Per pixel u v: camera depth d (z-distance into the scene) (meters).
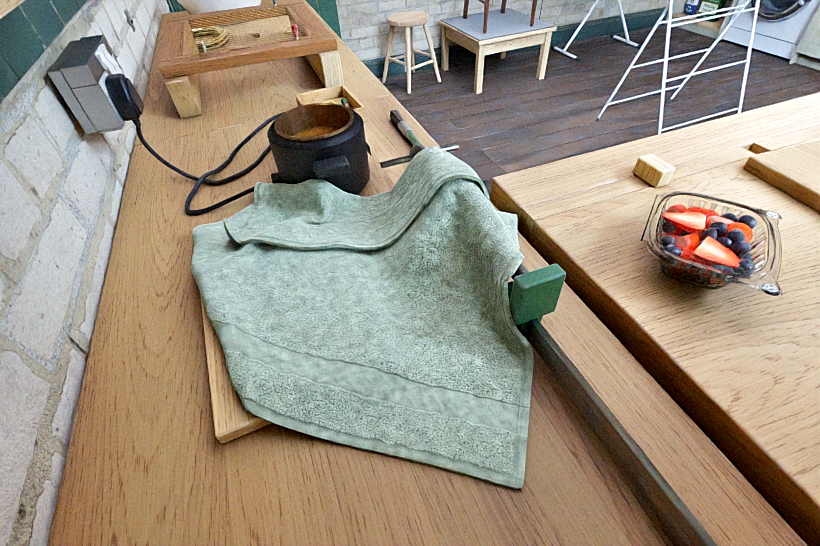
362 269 0.470
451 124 2.680
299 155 0.529
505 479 0.313
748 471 0.322
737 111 2.614
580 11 3.586
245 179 0.646
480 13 3.206
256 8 1.062
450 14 3.217
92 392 0.389
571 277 0.469
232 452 0.342
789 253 0.446
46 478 0.329
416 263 0.447
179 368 0.403
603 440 0.328
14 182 0.396
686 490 0.305
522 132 2.556
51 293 0.406
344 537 0.295
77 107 0.541
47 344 0.379
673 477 0.312
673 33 3.752
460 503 0.307
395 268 0.462
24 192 0.407
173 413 0.370
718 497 0.301
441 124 2.687
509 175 0.581
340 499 0.313
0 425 0.299
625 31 3.515
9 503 0.288
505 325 0.389
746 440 0.316
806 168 0.523
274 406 0.346
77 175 0.530
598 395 0.362
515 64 3.391
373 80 0.916
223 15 1.034
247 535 0.299
